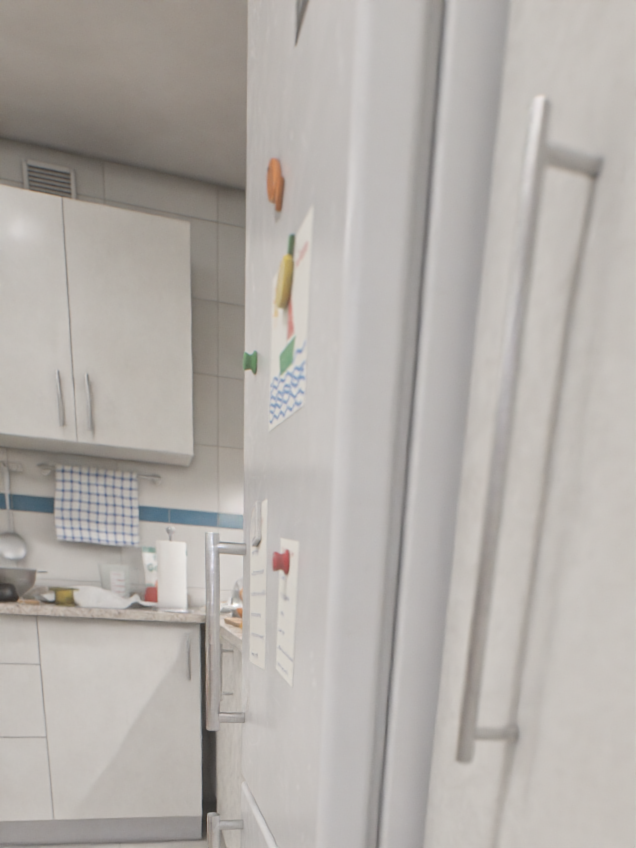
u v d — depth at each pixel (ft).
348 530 1.898
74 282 7.611
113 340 7.877
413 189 1.681
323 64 1.830
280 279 2.305
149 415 8.211
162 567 8.075
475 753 1.834
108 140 7.764
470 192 1.707
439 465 1.904
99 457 9.133
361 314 1.733
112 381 8.004
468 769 1.877
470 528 1.817
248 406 3.268
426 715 2.142
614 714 1.281
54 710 8.267
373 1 1.538
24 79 6.875
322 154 1.869
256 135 2.820
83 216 7.444
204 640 10.254
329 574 1.955
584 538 1.350
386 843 2.258
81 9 5.968
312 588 2.150
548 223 1.431
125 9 5.938
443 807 2.047
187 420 8.331
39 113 7.378
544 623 1.496
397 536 1.976
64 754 8.466
